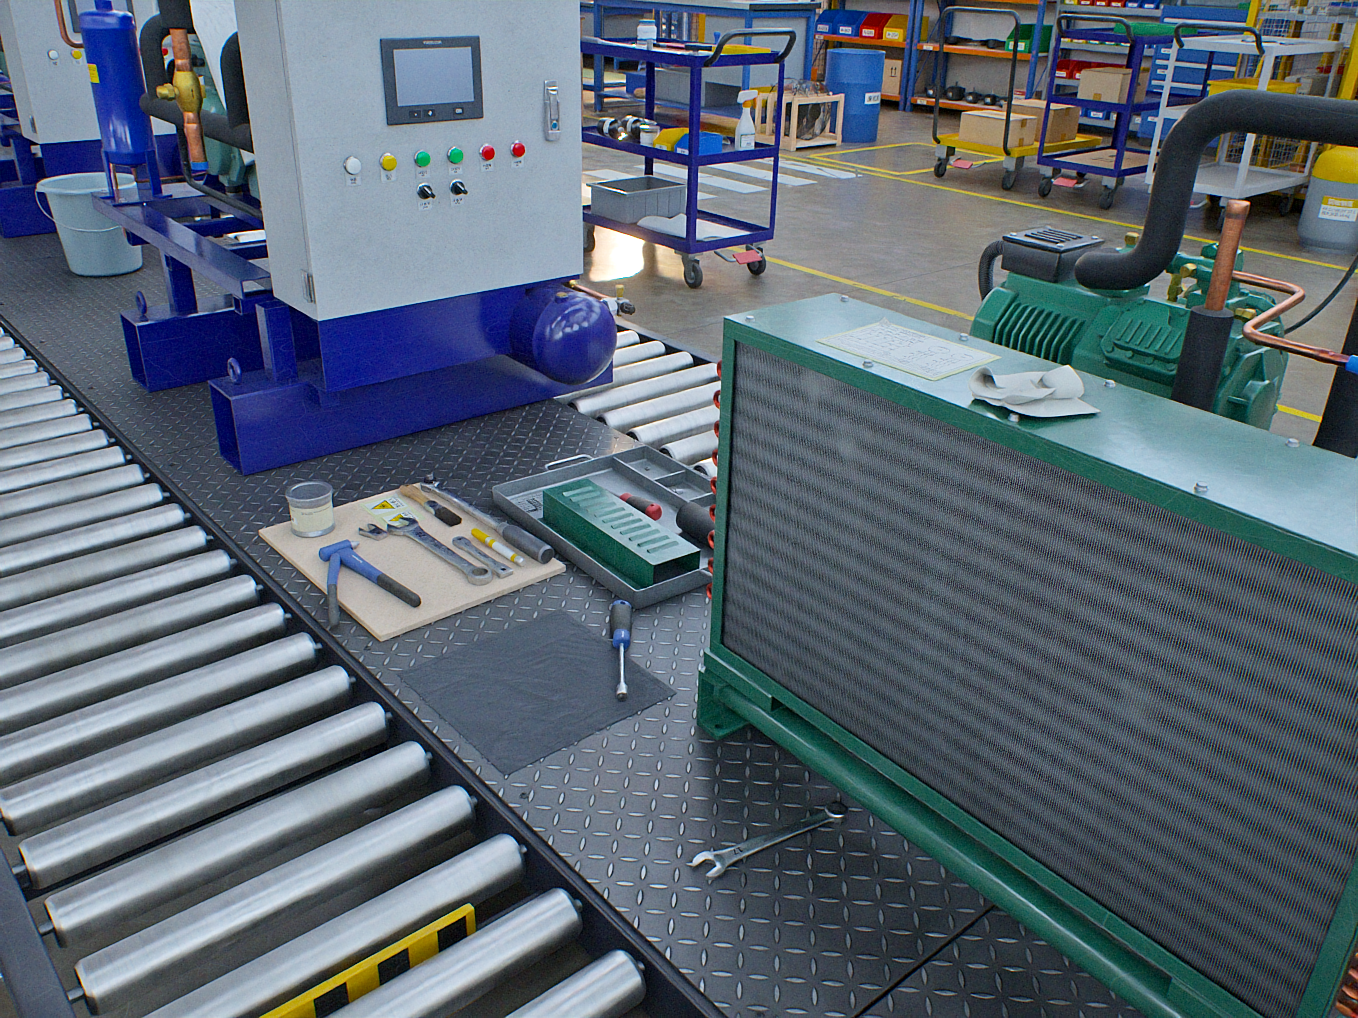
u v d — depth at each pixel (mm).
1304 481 920
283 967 1166
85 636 1709
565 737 1514
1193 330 1378
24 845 1308
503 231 2288
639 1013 1444
